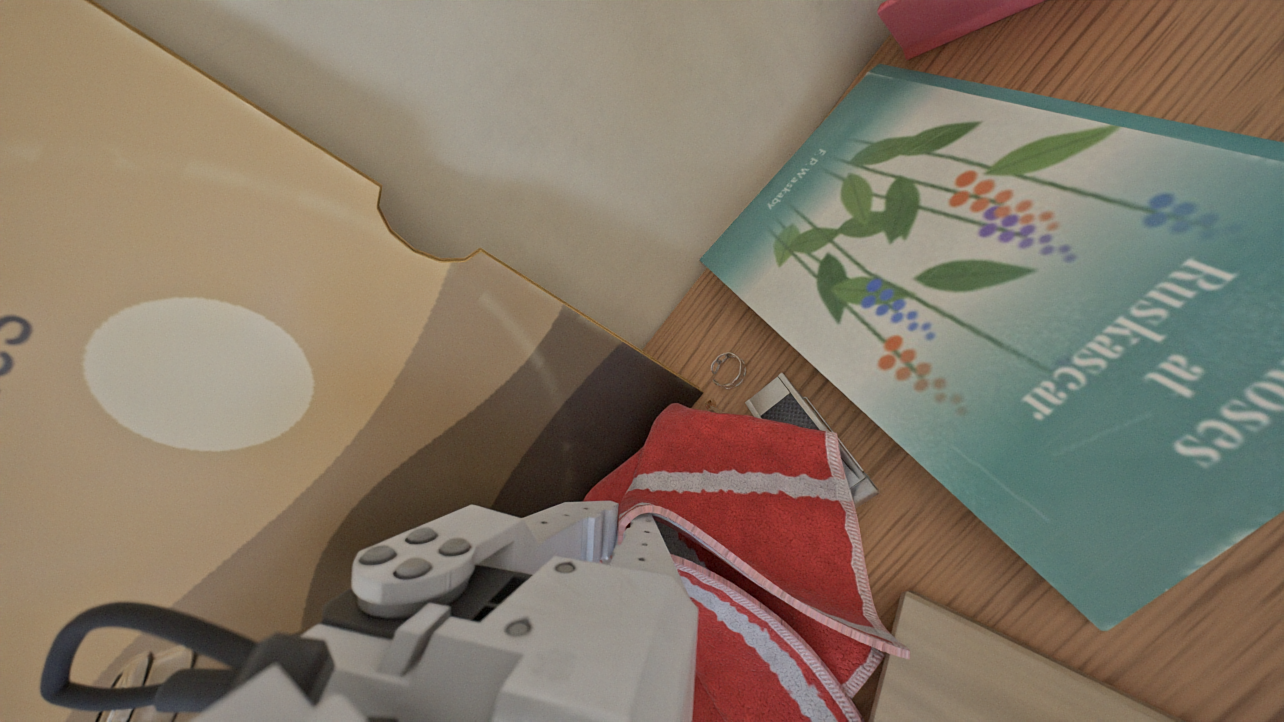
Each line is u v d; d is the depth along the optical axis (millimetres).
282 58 154
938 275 170
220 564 194
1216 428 113
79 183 132
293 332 167
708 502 202
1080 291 141
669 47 215
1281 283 116
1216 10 169
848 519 174
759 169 278
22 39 117
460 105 186
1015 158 168
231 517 187
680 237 275
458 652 71
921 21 213
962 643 137
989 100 183
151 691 79
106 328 147
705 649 175
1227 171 130
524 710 60
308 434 184
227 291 155
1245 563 119
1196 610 121
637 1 198
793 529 182
